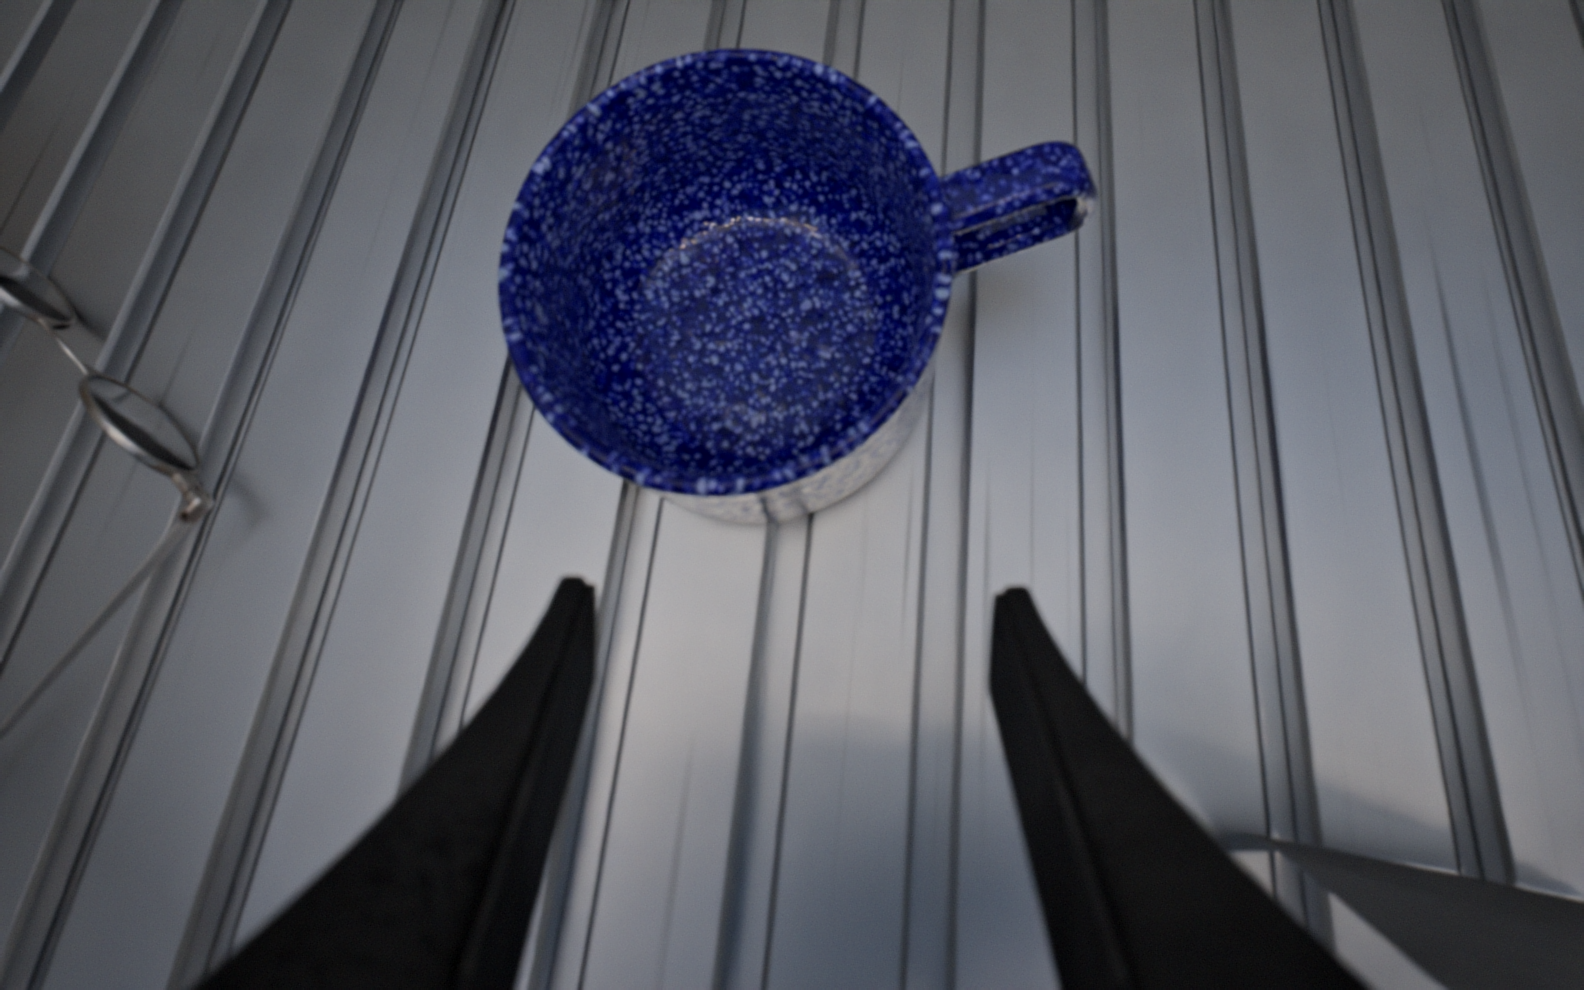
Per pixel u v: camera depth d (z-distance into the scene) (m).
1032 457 0.249
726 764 0.220
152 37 0.330
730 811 0.216
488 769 0.090
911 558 0.238
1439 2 0.308
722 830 0.214
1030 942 0.203
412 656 0.233
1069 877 0.086
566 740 0.103
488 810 0.086
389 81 0.311
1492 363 0.254
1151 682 0.224
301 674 0.242
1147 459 0.247
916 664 0.228
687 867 0.211
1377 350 0.269
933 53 0.307
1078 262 0.274
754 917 0.216
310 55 0.317
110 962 0.208
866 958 0.203
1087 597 0.243
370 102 0.308
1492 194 0.289
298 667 0.243
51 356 0.272
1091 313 0.277
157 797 0.222
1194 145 0.288
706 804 0.216
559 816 0.101
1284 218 0.276
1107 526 0.251
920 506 0.244
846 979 0.201
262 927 0.075
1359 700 0.220
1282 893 0.214
